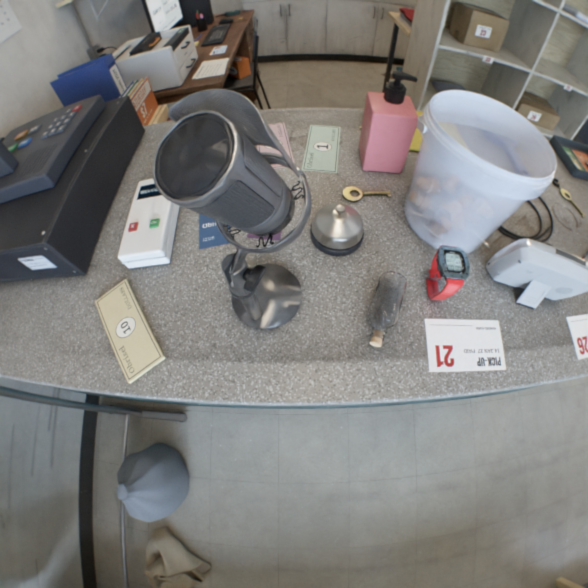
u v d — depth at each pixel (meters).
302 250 0.439
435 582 0.880
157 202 0.442
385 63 2.509
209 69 1.126
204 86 1.065
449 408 1.202
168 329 0.397
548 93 1.311
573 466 1.009
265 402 0.355
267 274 0.417
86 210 0.427
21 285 0.442
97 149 0.433
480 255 0.427
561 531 0.877
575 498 0.935
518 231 0.446
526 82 1.028
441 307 0.395
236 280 0.277
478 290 0.403
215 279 0.425
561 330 0.370
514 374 0.350
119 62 0.898
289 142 0.544
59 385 0.366
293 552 0.989
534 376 0.346
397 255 0.431
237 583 0.928
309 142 0.541
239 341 0.387
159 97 1.086
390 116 0.389
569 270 0.297
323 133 0.553
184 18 1.426
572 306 0.385
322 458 1.151
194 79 1.092
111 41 1.083
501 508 0.989
